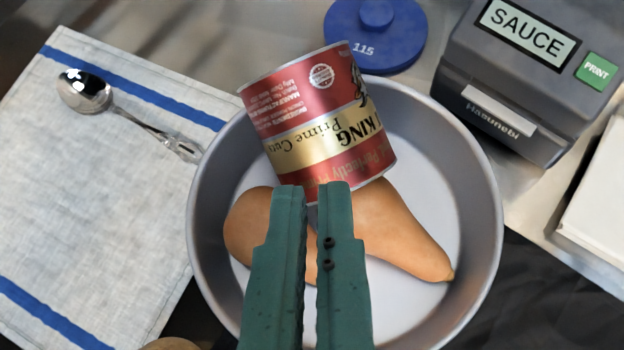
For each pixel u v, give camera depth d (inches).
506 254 16.09
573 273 15.70
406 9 19.81
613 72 12.99
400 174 17.36
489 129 17.06
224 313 13.65
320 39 19.94
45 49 20.79
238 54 19.93
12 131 19.27
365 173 13.28
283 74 12.66
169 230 17.20
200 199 15.29
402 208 14.77
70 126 19.14
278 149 13.56
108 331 15.97
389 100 16.61
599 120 17.77
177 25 20.75
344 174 13.15
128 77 19.84
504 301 15.53
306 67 12.65
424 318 15.43
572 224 15.52
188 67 19.86
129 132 18.83
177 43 20.38
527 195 16.86
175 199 17.63
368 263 16.24
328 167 13.12
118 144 18.66
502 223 14.02
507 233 16.37
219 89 19.34
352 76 13.39
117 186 17.98
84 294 16.50
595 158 16.32
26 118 19.46
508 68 14.28
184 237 17.06
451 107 17.62
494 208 14.29
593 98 13.42
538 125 15.25
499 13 14.15
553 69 13.71
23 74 20.36
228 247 14.73
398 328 15.39
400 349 13.95
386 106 16.92
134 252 16.97
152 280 16.55
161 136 18.38
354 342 4.38
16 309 16.43
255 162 17.86
